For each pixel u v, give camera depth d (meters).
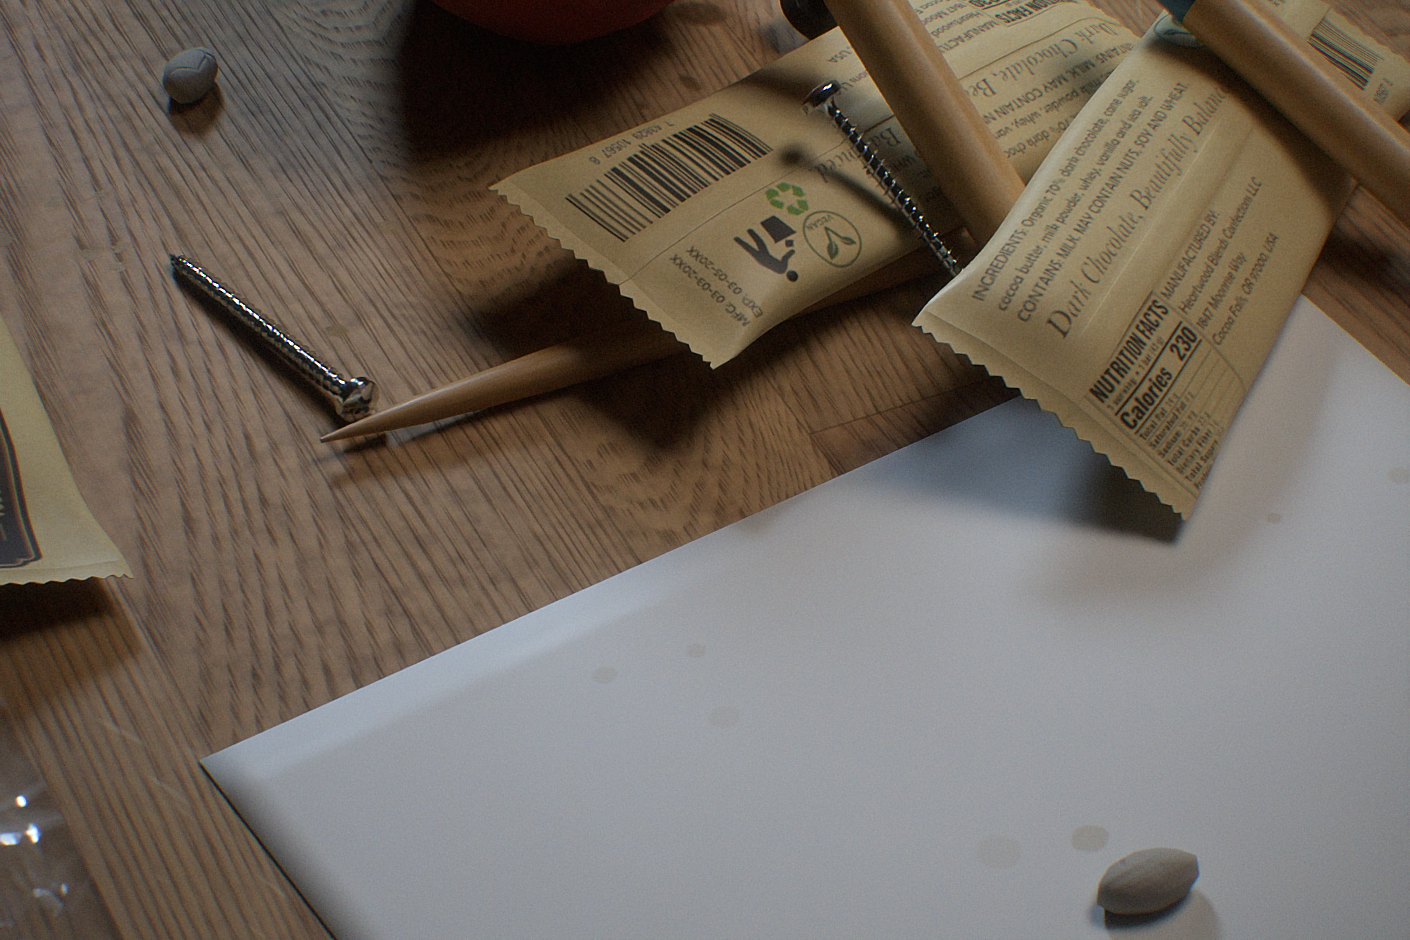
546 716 0.672
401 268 0.762
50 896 0.638
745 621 0.691
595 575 0.700
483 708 0.673
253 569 0.698
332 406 0.731
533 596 0.695
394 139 0.793
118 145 0.789
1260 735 0.674
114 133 0.792
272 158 0.787
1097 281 0.720
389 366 0.740
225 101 0.801
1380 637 0.693
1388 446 0.732
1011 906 0.642
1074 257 0.722
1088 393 0.709
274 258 0.763
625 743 0.668
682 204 0.738
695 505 0.714
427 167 0.786
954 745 0.670
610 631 0.688
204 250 0.765
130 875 0.642
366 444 0.724
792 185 0.747
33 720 0.668
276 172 0.784
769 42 0.822
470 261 0.765
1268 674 0.685
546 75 0.811
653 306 0.724
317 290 0.756
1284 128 0.773
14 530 0.687
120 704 0.671
